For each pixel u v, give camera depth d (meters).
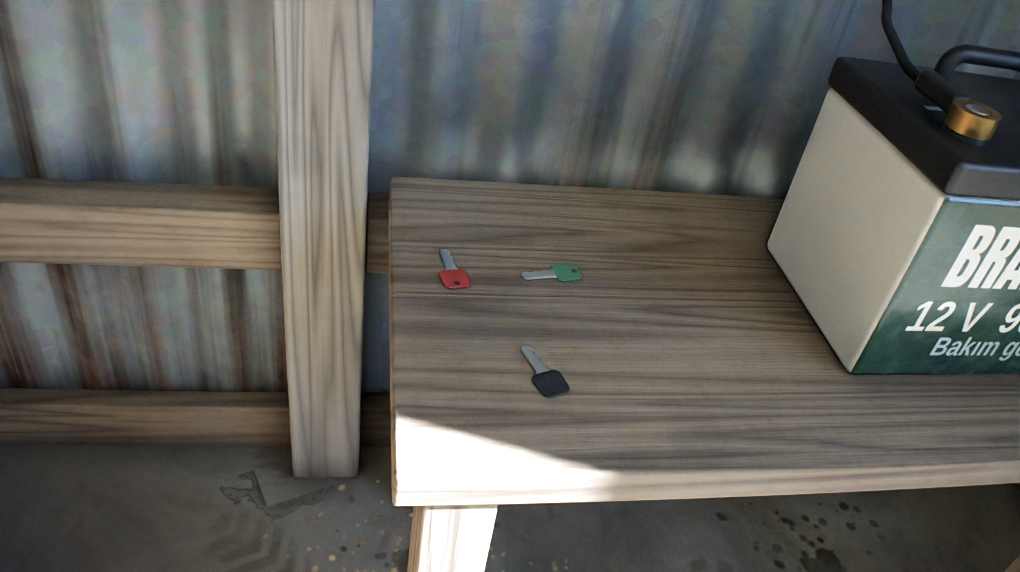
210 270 0.833
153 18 0.676
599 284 0.633
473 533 0.515
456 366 0.534
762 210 0.771
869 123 0.566
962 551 0.977
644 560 0.909
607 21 0.719
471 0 0.701
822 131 0.623
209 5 0.668
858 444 0.526
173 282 0.848
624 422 0.513
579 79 0.758
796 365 0.585
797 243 0.657
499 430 0.493
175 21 0.672
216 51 0.696
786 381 0.568
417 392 0.509
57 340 0.878
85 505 0.860
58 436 0.909
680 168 0.847
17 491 0.859
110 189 0.731
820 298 0.621
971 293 0.542
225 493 0.902
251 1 0.677
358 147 0.671
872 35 0.770
